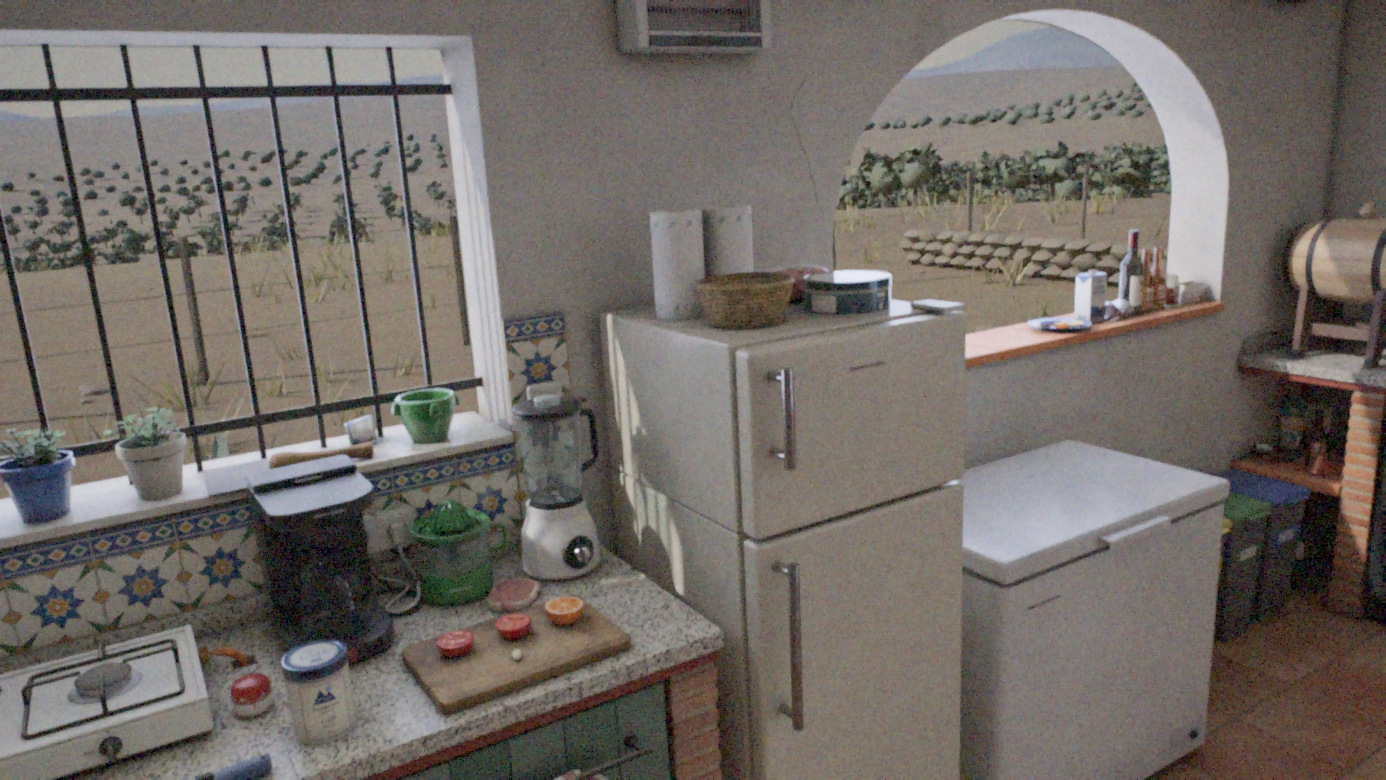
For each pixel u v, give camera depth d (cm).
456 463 211.4
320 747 150.3
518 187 208.7
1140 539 244.3
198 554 187.0
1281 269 365.2
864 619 196.5
